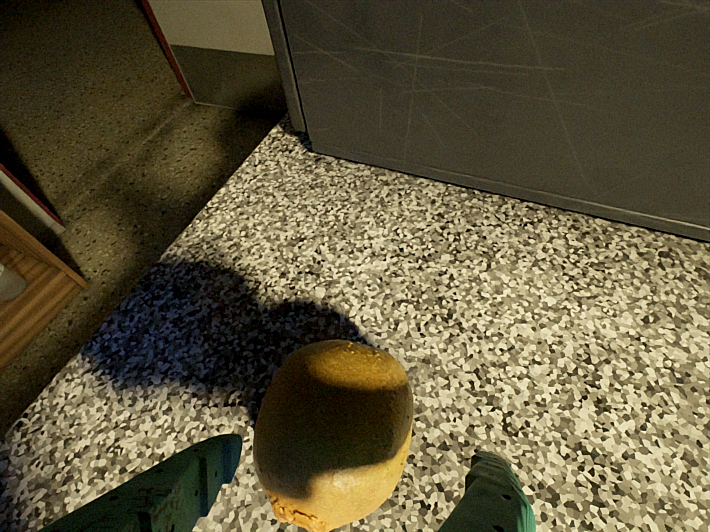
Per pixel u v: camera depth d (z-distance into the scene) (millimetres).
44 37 2687
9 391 1179
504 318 161
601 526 119
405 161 202
